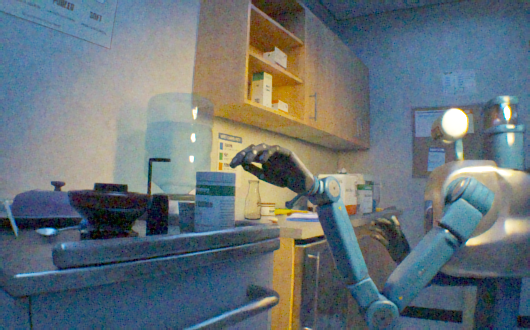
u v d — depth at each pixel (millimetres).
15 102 1074
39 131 1148
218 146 1954
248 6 1653
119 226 549
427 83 2985
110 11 1390
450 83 2873
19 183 1081
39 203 757
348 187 2099
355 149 3293
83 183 1290
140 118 1528
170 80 1677
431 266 1056
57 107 1207
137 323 466
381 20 3261
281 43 2133
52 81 1189
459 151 1334
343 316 1767
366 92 3131
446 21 2925
